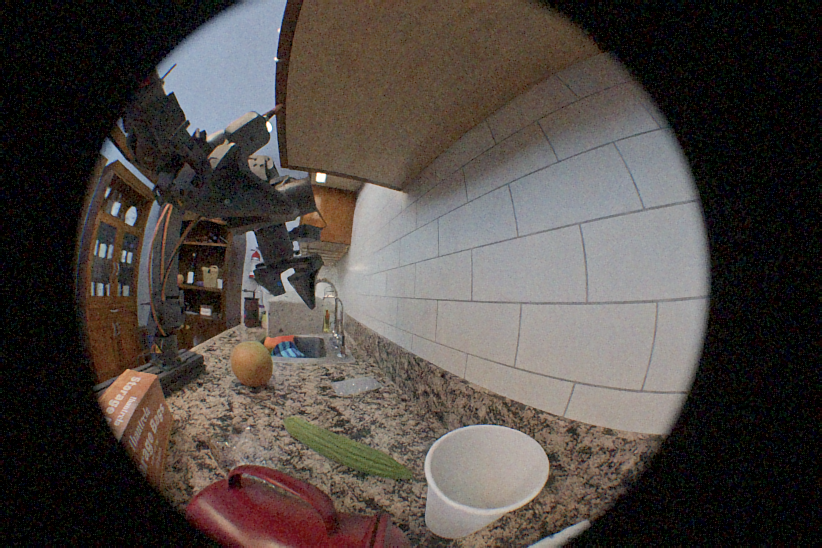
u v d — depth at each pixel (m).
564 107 0.072
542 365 0.125
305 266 0.234
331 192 1.008
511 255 0.177
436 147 0.284
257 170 0.194
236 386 0.235
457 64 0.103
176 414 0.075
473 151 0.224
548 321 0.129
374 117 0.218
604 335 0.073
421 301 0.341
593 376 0.072
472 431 0.105
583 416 0.064
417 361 0.311
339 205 1.028
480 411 0.168
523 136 0.140
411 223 0.400
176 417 0.070
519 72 0.081
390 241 0.502
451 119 0.208
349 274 1.002
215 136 0.098
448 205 0.285
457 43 0.069
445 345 0.266
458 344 0.242
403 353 0.360
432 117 0.210
